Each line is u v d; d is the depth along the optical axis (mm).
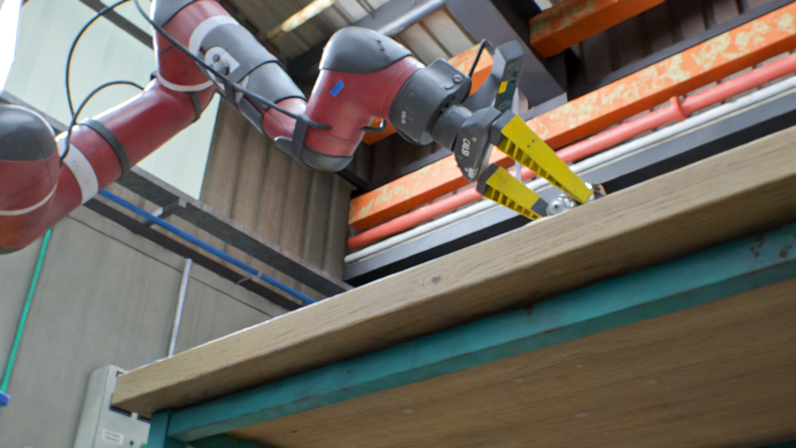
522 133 966
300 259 4524
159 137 1373
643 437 1005
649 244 624
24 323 3301
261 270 4810
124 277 3772
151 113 1368
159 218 3964
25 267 3406
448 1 4268
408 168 5433
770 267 572
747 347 772
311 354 831
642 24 4831
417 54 5417
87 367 3487
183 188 4543
